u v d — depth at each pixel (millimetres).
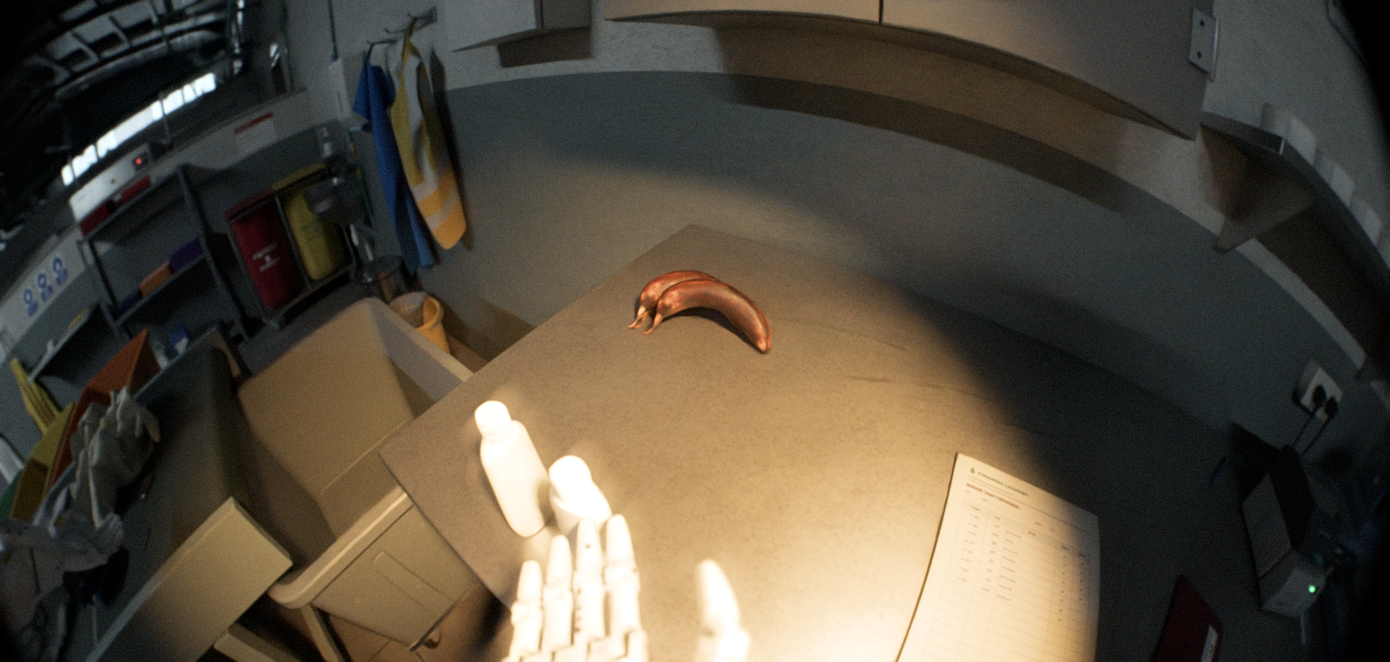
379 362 1209
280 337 2078
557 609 188
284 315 2297
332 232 2386
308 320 2230
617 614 176
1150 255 365
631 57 730
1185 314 344
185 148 1303
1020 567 277
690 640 272
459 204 1323
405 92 1006
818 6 305
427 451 406
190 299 1651
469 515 350
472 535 334
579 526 237
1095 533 279
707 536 344
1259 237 189
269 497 646
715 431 438
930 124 514
